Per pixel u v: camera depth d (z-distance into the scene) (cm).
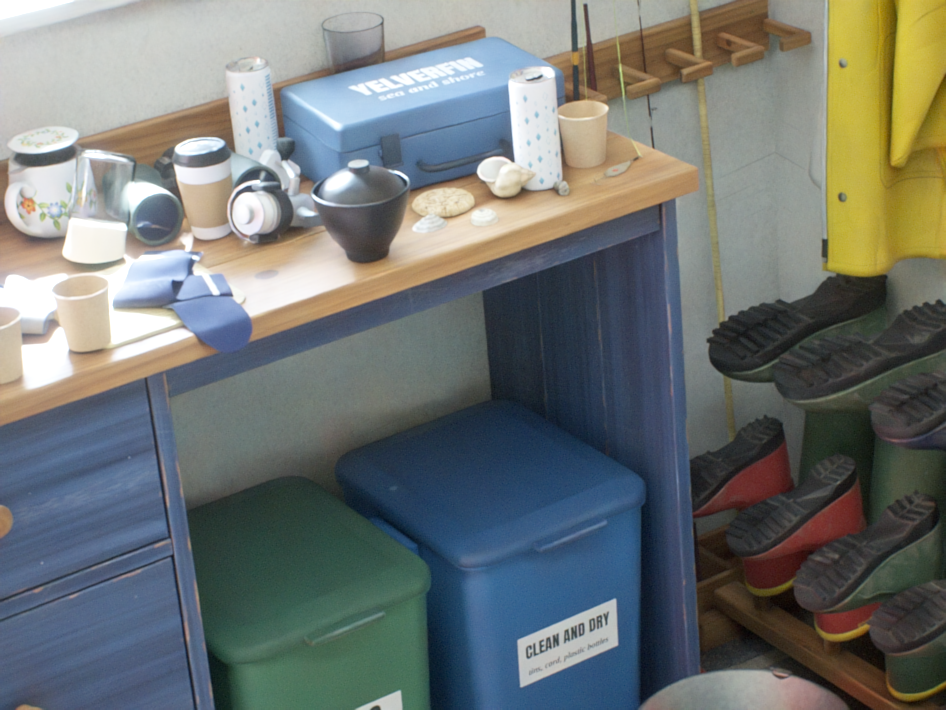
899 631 307.0
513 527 307.4
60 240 292.3
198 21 306.6
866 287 345.9
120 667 277.7
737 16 349.9
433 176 297.3
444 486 317.8
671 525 319.3
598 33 340.4
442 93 297.1
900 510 325.3
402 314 283.8
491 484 317.3
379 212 273.6
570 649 317.6
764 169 364.8
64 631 272.2
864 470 354.4
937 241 332.2
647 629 332.4
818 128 325.5
